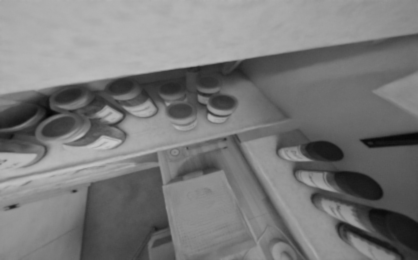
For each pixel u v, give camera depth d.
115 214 1.229
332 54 0.207
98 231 1.158
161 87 0.279
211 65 0.419
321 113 0.256
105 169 0.531
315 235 0.204
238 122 0.331
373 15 0.057
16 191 0.486
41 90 0.353
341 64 0.201
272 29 0.052
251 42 0.055
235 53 0.059
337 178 0.173
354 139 0.220
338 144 0.246
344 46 0.191
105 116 0.277
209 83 0.286
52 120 0.194
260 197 0.612
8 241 0.720
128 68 0.053
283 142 0.298
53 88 0.356
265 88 0.383
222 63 0.423
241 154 0.734
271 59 0.324
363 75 0.183
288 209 0.217
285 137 0.305
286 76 0.301
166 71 0.397
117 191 1.342
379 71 0.168
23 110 0.257
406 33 0.077
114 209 1.252
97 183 1.387
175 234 0.388
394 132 0.174
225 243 0.379
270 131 0.434
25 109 0.257
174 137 0.307
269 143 0.296
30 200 0.875
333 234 0.205
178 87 0.279
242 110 0.354
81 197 1.213
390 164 0.189
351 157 0.233
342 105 0.219
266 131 0.456
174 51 0.050
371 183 0.160
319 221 0.214
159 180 1.400
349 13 0.053
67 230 1.009
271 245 0.505
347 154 0.238
